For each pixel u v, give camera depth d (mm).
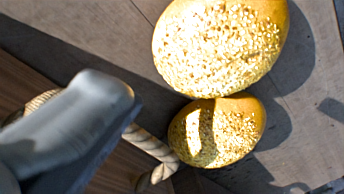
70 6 155
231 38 150
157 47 164
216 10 146
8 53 166
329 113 307
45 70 181
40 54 172
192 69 160
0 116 133
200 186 301
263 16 151
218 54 154
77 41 171
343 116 319
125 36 177
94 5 158
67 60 179
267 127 296
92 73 61
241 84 176
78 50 176
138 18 170
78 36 169
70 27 164
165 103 231
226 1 146
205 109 218
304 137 333
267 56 166
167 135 263
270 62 173
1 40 159
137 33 178
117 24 170
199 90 175
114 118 55
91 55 181
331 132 340
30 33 161
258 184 401
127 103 60
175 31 153
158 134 259
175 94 226
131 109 61
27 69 164
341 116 318
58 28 163
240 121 220
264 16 151
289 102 273
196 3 148
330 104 294
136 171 211
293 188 448
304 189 464
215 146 223
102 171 177
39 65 177
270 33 157
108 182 177
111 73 195
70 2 154
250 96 229
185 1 150
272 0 153
